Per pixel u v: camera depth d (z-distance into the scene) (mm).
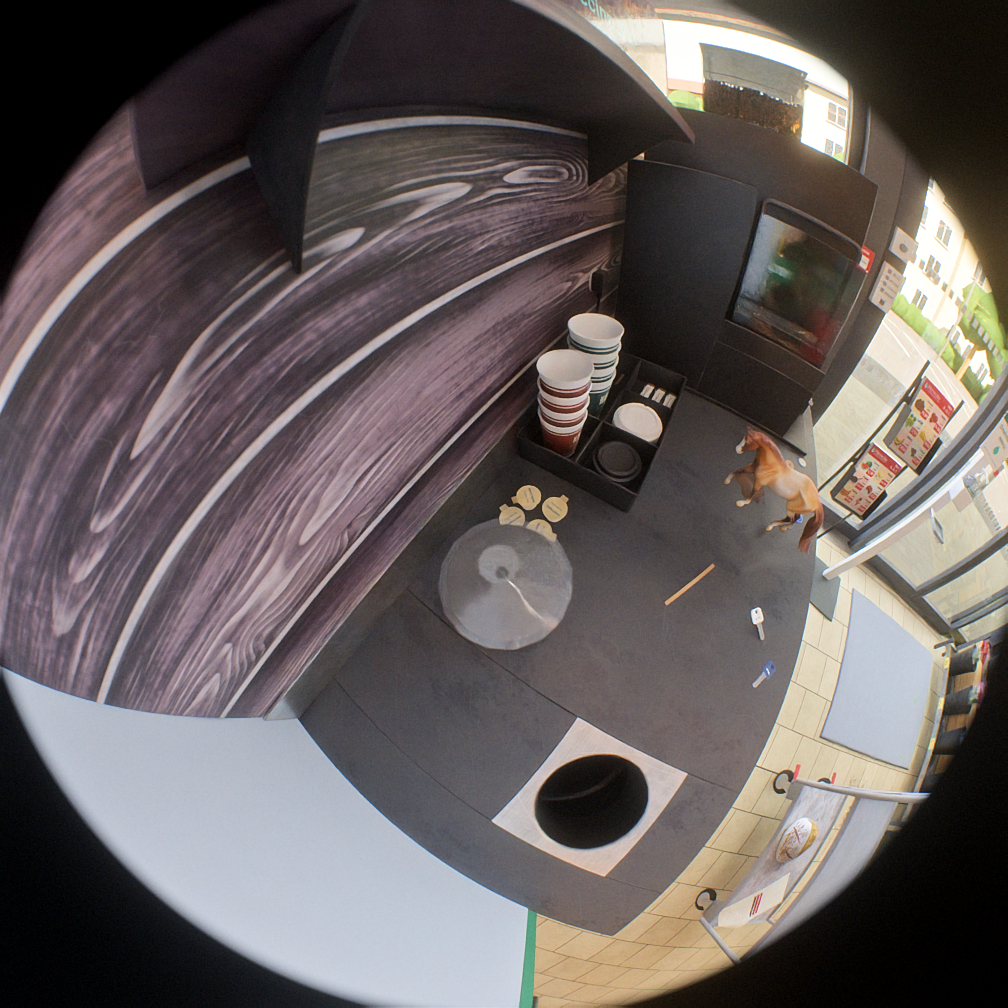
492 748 293
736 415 531
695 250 353
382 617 405
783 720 693
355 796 242
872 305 362
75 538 56
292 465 200
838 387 667
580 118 171
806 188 159
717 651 313
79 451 54
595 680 327
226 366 126
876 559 837
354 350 201
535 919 113
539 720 308
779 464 319
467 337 298
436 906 108
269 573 215
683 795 210
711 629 332
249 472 170
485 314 301
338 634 329
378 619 398
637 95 80
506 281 298
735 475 457
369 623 382
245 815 102
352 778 268
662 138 184
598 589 394
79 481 57
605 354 411
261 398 157
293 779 199
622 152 232
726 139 191
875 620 716
